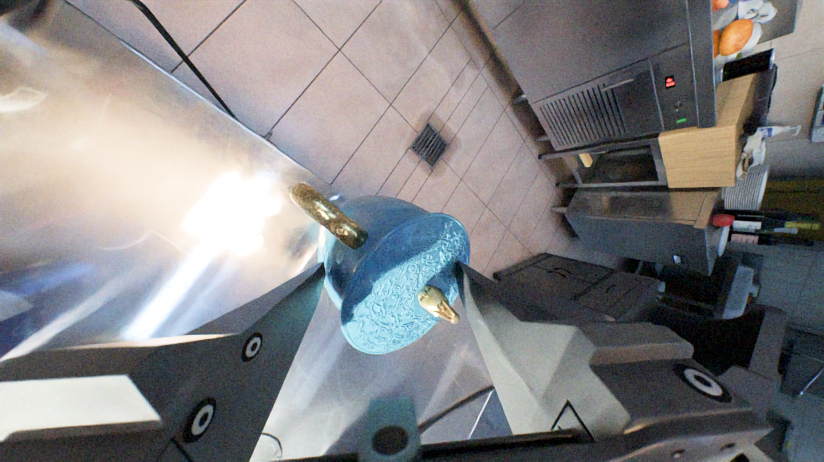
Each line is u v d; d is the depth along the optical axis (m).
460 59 1.288
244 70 0.825
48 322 0.146
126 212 0.156
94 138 0.145
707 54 0.826
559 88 1.233
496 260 1.690
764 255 2.178
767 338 0.859
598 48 0.995
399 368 0.294
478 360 0.374
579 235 1.951
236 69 0.814
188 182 0.170
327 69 0.959
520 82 1.323
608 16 0.893
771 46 1.135
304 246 0.216
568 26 0.986
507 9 1.052
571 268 1.575
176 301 0.175
